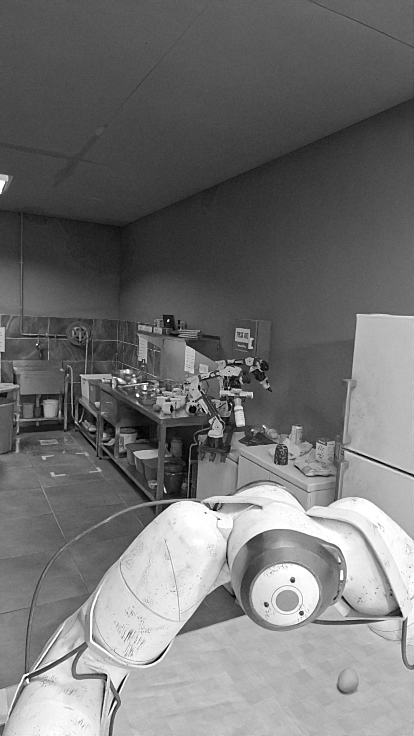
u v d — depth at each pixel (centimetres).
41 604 268.2
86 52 217.0
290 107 262.2
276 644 125.7
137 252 619.9
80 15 189.6
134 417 479.1
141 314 608.0
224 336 418.0
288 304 336.4
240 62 218.2
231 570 51.0
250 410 381.4
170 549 52.9
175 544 53.0
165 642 55.0
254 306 375.1
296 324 328.6
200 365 458.0
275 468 238.5
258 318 370.3
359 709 106.2
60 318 656.2
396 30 187.9
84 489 438.9
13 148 359.2
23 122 306.1
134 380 496.2
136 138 323.5
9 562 309.3
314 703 107.1
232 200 404.1
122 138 325.0
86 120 296.9
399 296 251.5
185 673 113.9
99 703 56.3
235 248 400.3
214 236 433.0
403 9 175.0
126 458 472.5
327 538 53.0
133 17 188.9
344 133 286.5
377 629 56.0
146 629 52.9
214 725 100.0
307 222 317.4
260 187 366.5
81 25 196.3
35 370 640.4
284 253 340.1
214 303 433.9
